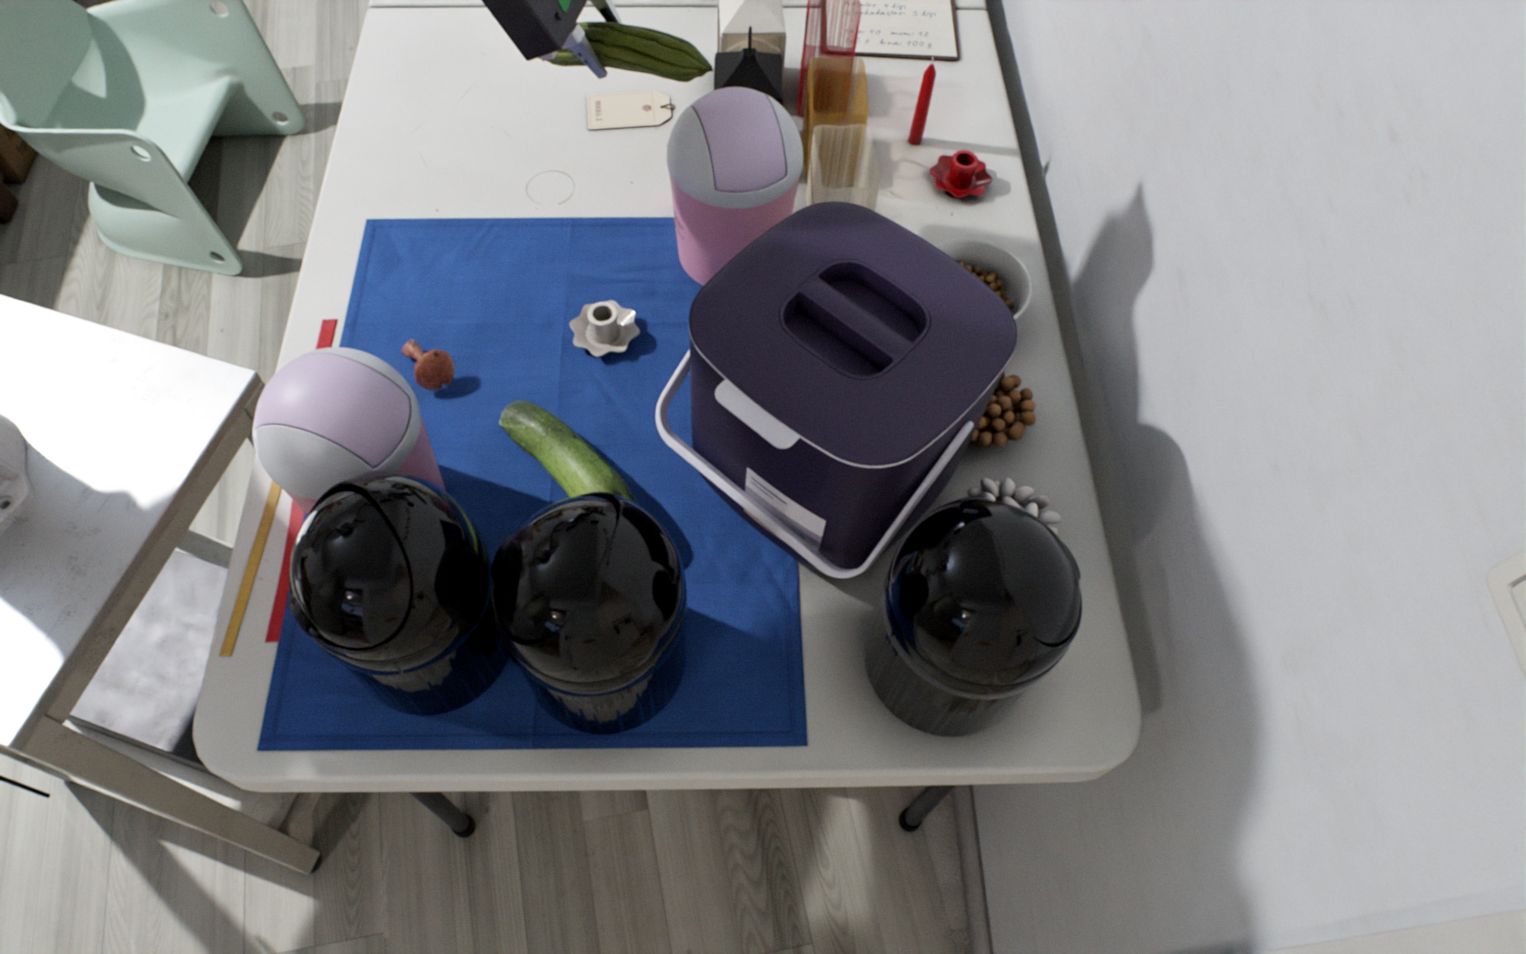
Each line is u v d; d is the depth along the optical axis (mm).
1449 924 481
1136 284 865
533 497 860
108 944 1350
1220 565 727
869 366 699
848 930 1383
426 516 640
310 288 965
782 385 667
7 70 1671
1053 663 653
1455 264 493
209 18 1849
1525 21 447
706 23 1166
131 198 1842
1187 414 775
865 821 1455
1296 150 626
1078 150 994
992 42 1163
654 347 938
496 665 767
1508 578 452
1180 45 777
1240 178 693
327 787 760
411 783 751
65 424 920
